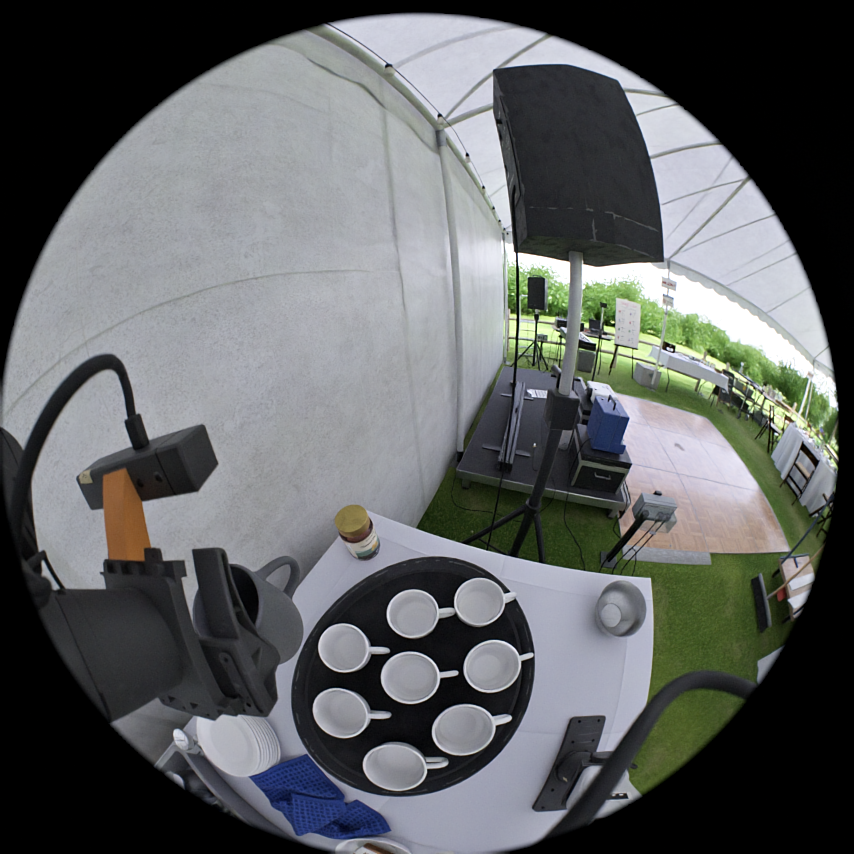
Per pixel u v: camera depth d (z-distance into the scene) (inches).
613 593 11.56
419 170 25.36
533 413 80.82
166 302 7.22
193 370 10.62
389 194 21.92
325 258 17.90
